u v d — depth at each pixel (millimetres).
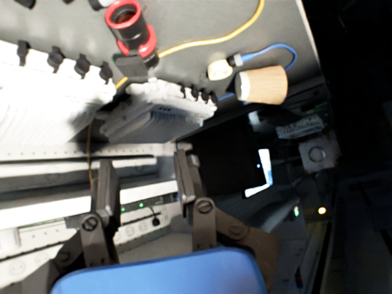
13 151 603
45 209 444
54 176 648
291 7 331
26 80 268
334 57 1378
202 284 87
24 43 253
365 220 4798
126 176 881
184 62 450
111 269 91
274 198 2340
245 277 90
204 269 92
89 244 104
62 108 348
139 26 256
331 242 1905
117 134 578
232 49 439
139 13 243
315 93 863
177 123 586
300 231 1954
